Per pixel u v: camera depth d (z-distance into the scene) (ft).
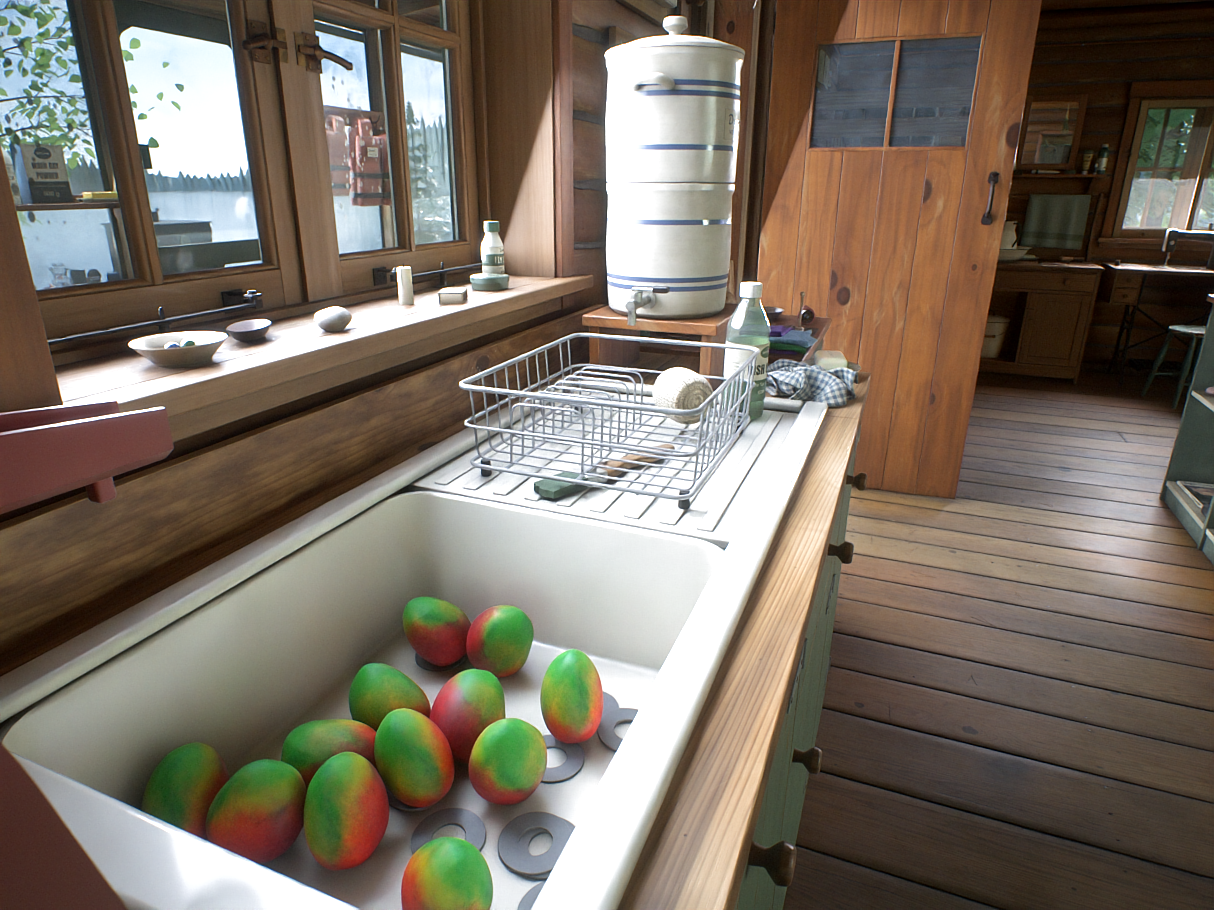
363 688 2.310
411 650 2.901
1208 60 14.640
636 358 5.112
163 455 1.466
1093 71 15.392
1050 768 5.415
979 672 6.495
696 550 2.545
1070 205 15.988
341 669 2.730
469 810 2.144
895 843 4.798
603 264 5.521
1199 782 5.277
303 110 3.297
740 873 1.377
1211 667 6.549
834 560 4.140
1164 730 5.794
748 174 9.673
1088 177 15.934
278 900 1.195
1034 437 12.610
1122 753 5.556
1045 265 15.533
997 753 5.560
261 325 2.938
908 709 6.034
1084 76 15.481
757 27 9.101
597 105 5.076
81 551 2.060
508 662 2.645
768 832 2.310
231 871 1.245
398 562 2.971
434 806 2.170
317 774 1.920
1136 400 14.818
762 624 2.055
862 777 5.334
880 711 6.012
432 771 2.062
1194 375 9.494
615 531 2.650
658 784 1.436
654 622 2.707
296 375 2.593
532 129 4.508
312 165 3.390
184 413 2.212
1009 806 5.081
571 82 4.507
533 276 4.811
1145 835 4.844
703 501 2.848
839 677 6.430
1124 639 6.970
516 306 4.002
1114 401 14.741
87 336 2.434
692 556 2.560
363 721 2.288
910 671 6.511
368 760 2.133
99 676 1.849
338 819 1.867
